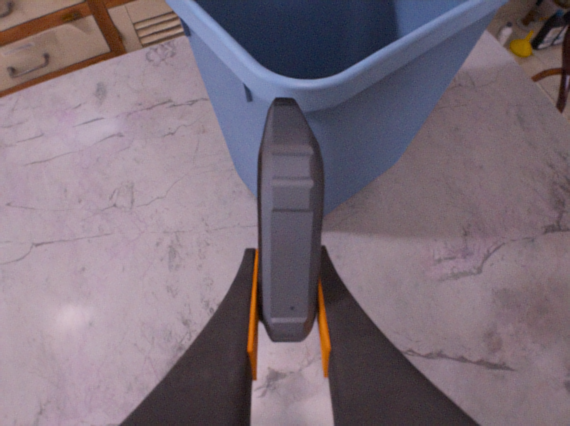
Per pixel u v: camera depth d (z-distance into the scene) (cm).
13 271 45.2
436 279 45.6
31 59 86.5
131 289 44.6
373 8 42.6
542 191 51.0
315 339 42.6
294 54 44.0
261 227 8.9
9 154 52.6
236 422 6.9
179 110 56.0
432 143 54.0
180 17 25.5
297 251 8.7
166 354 41.6
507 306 44.2
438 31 22.6
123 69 59.5
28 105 56.4
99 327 42.7
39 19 79.0
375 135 33.5
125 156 52.5
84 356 41.2
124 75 58.9
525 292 44.9
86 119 55.2
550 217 49.3
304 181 8.1
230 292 10.1
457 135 54.7
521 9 187.2
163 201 49.6
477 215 49.3
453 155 53.2
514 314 43.8
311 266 8.9
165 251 46.7
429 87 32.6
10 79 88.2
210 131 54.4
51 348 41.5
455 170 52.2
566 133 55.4
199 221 48.5
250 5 34.3
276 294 9.1
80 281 44.9
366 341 8.5
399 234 48.1
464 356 41.8
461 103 57.3
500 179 51.7
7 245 46.6
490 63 61.3
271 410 39.4
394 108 30.8
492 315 43.8
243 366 8.1
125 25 90.6
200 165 52.0
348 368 7.9
